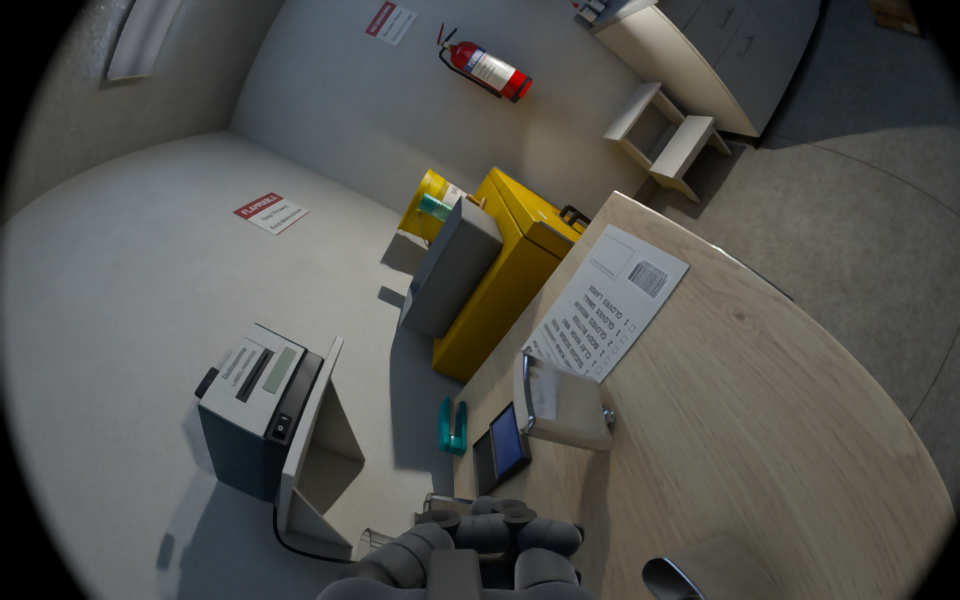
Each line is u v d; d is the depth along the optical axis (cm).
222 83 88.2
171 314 41.5
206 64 68.8
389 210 156.6
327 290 81.4
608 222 49.2
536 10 111.8
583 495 29.9
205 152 88.1
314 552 31.5
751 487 15.9
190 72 62.3
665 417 26.4
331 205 122.5
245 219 78.9
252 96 110.7
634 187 167.1
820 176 73.7
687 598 8.5
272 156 124.6
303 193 115.5
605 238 48.0
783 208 89.3
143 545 11.8
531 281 69.7
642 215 42.1
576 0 109.0
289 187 112.0
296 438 23.3
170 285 45.0
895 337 37.6
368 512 42.7
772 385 18.3
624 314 37.6
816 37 66.3
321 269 86.6
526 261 67.1
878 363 41.7
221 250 63.5
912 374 28.6
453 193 114.8
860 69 44.5
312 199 116.3
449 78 127.6
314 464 43.7
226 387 22.8
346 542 33.5
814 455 12.6
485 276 73.3
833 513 8.8
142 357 31.0
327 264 90.3
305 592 25.3
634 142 153.0
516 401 27.7
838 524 8.0
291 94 116.5
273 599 21.2
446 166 150.9
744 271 24.6
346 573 7.6
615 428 31.1
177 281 47.1
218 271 58.5
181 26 39.4
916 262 32.3
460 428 61.7
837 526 8.0
